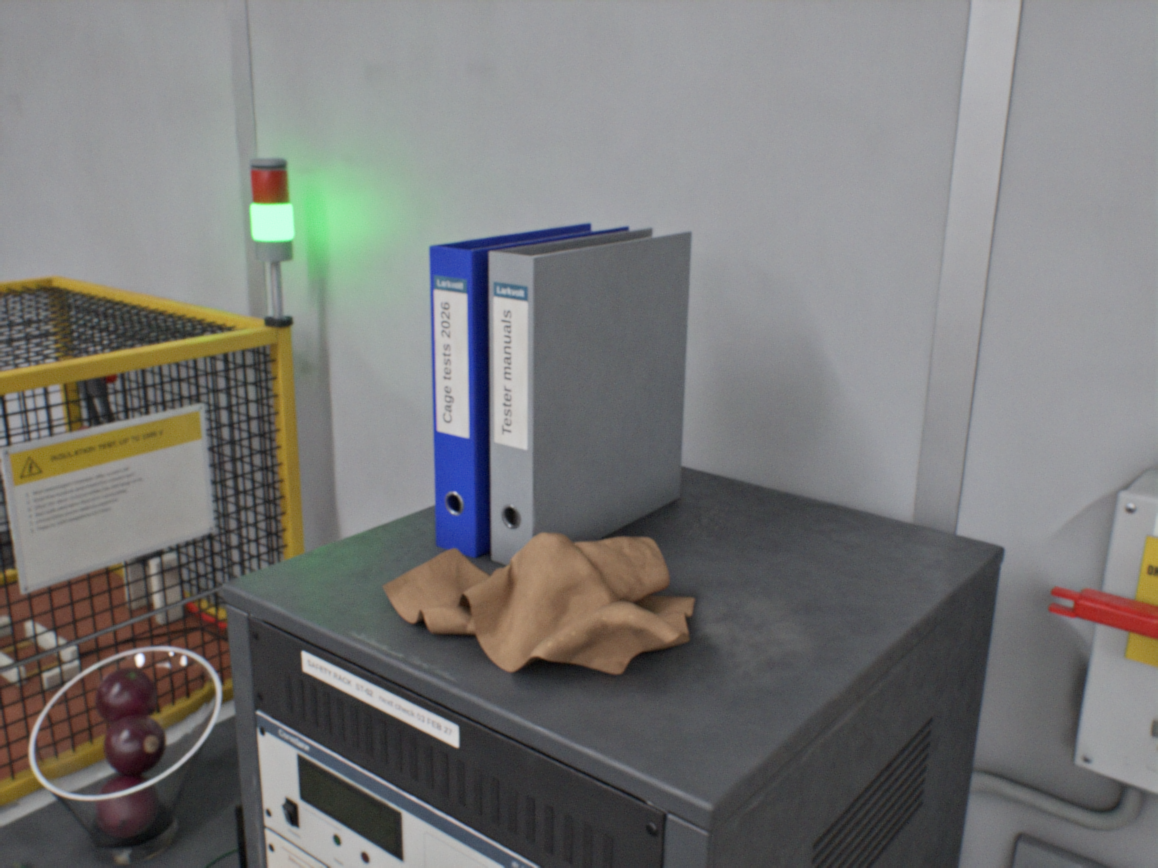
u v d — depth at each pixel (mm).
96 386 1997
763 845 839
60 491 1605
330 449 2014
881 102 1245
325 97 1813
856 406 1346
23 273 2593
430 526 1232
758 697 892
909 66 1216
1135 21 1073
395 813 984
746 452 1459
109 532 1679
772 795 834
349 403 1951
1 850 1538
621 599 993
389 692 953
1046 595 1253
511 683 906
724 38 1347
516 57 1551
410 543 1185
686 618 1025
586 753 817
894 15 1214
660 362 1238
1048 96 1136
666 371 1253
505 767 879
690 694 894
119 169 2241
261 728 1096
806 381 1381
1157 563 1057
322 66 1801
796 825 884
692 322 1467
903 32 1212
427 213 1727
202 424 1771
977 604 1169
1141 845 1249
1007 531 1264
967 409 1259
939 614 1065
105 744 1516
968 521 1291
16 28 2368
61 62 2287
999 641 1300
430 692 916
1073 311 1167
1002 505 1261
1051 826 1311
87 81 2242
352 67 1758
